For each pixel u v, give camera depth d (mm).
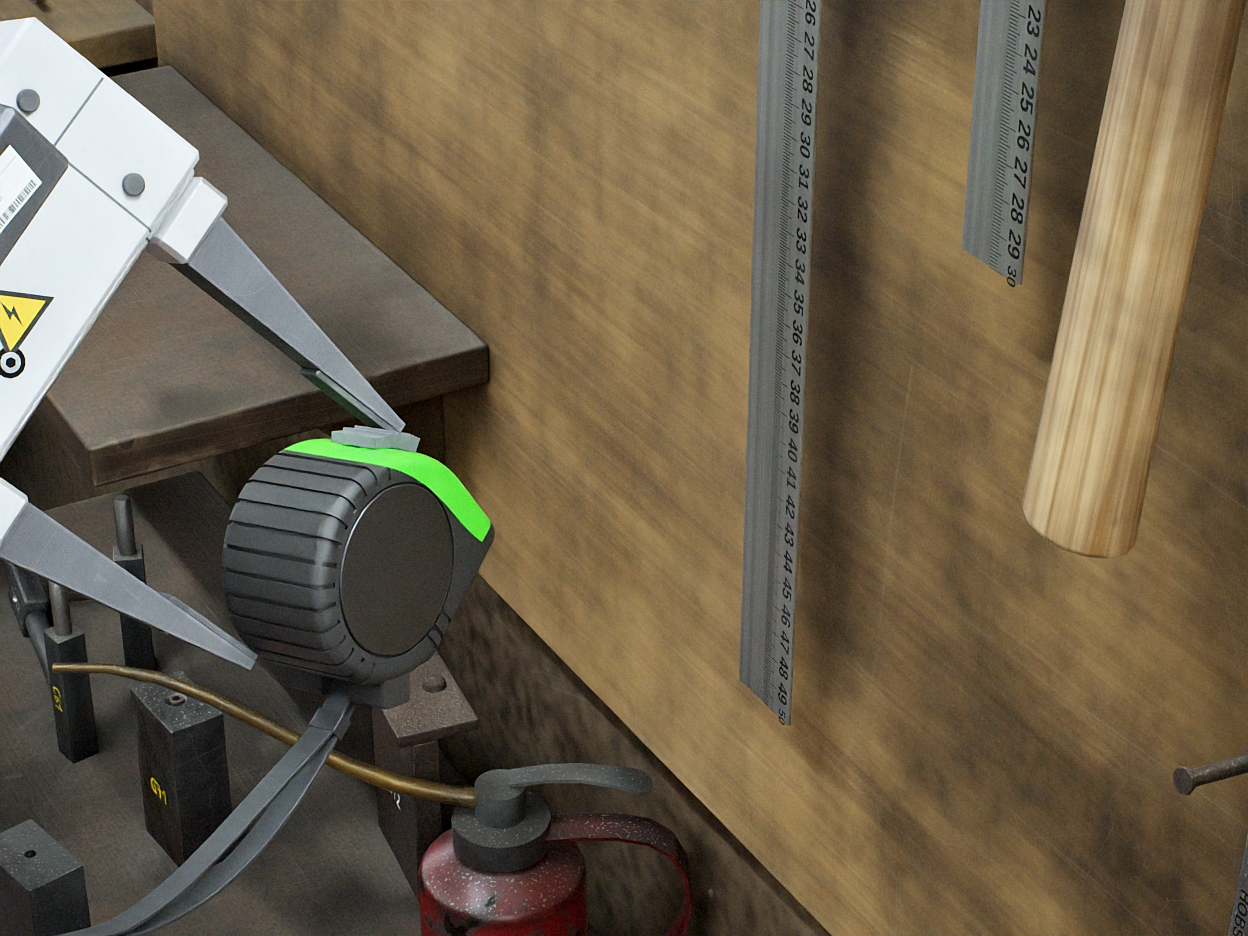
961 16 717
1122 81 572
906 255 771
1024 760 785
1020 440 744
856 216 790
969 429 766
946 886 844
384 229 1115
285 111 1182
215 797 1160
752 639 863
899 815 859
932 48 733
